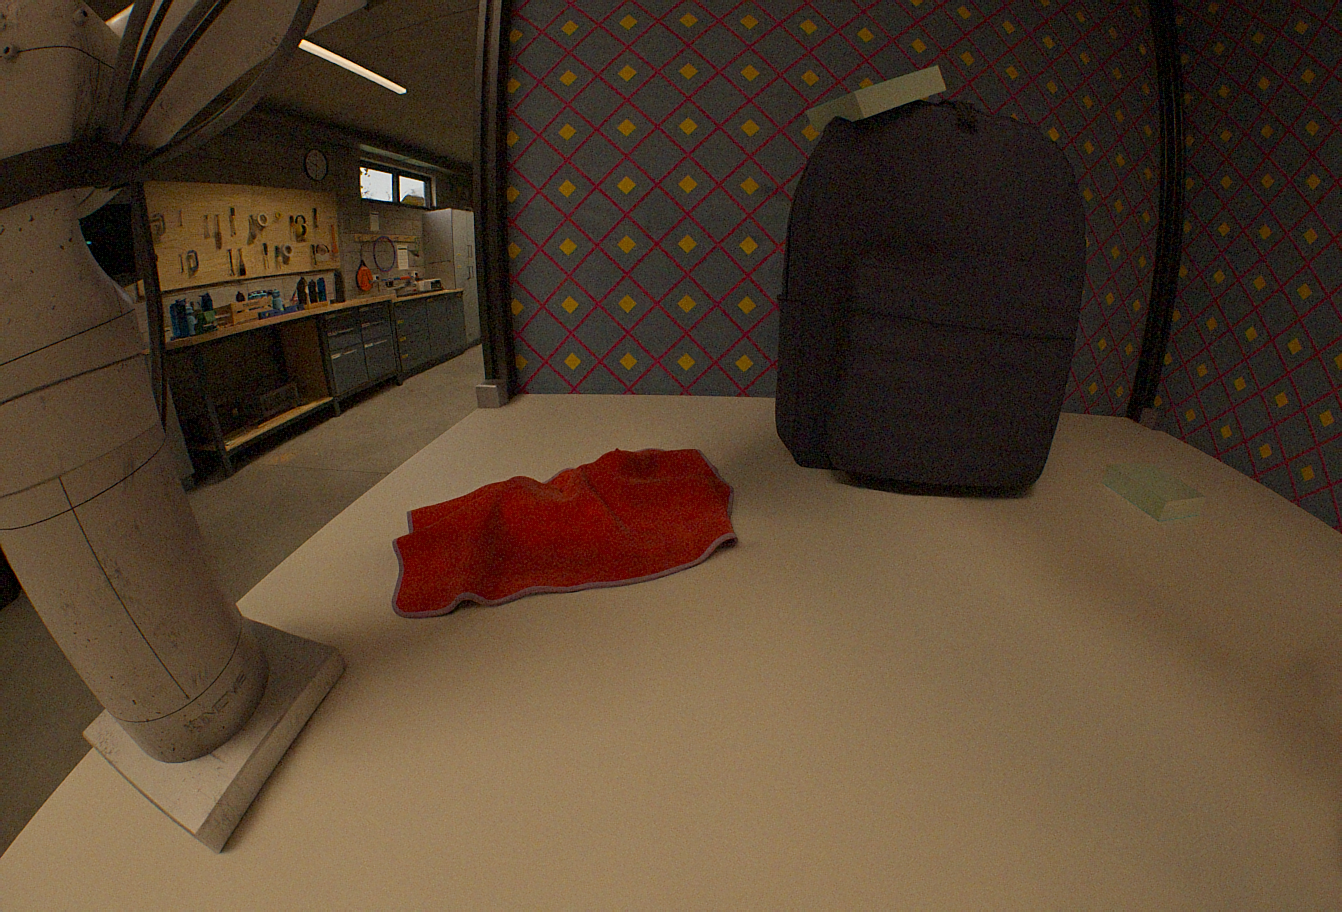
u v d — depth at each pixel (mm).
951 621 242
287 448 2451
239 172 2145
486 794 148
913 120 310
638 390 712
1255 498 327
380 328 3562
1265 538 247
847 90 520
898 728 178
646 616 262
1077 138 493
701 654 233
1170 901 56
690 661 228
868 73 506
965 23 448
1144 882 69
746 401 684
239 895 72
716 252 628
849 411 381
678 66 523
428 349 4536
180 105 92
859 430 381
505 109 545
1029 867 98
